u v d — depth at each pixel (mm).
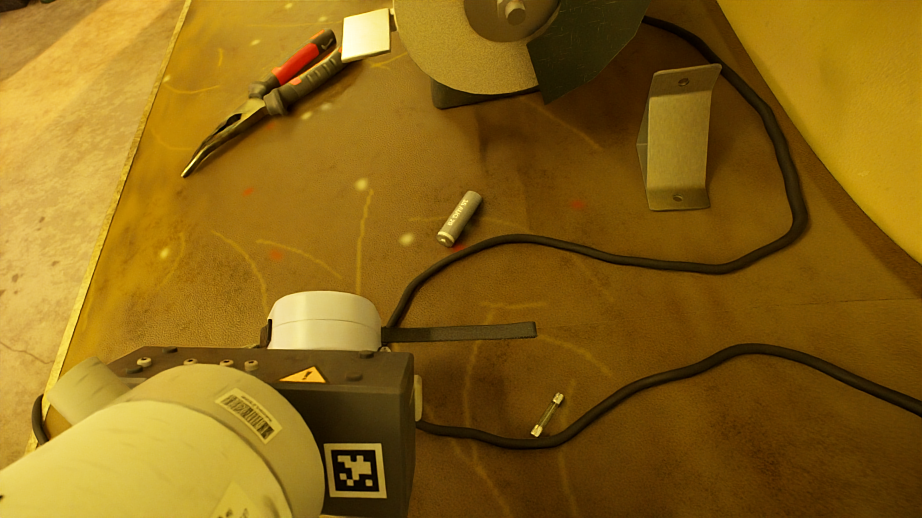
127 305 453
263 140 523
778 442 277
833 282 313
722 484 273
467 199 398
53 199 2125
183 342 416
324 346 253
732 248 339
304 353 208
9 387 1654
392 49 546
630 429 299
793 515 261
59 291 1825
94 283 478
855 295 307
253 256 445
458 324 362
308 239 439
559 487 293
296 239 442
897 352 289
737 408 290
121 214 520
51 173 2230
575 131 425
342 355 203
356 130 495
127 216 516
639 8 311
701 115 353
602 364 323
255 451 132
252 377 157
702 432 288
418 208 425
